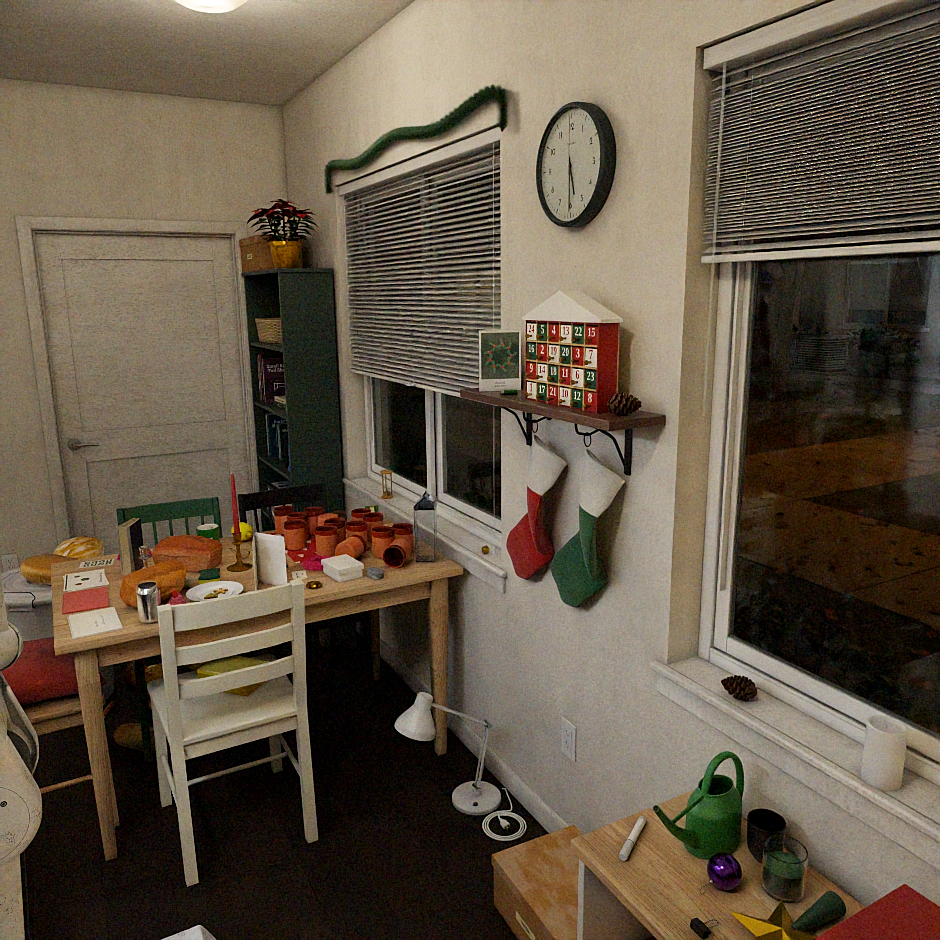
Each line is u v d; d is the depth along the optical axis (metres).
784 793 1.638
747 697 1.727
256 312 4.276
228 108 4.060
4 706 1.236
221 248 4.228
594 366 1.842
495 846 2.452
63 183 3.774
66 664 2.494
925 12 1.337
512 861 2.159
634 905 1.485
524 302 2.304
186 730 2.294
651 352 1.845
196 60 3.350
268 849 2.451
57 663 2.485
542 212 2.172
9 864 1.172
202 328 4.267
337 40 3.111
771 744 1.640
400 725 2.463
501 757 2.770
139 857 2.423
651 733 2.007
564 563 2.188
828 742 1.585
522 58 2.173
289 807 2.651
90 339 4.017
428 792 2.722
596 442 2.073
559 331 1.949
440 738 2.926
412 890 2.275
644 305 1.848
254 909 2.212
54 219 3.772
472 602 2.834
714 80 1.660
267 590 2.239
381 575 2.667
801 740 1.593
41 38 3.042
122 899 2.255
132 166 3.900
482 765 2.650
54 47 3.153
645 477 1.915
